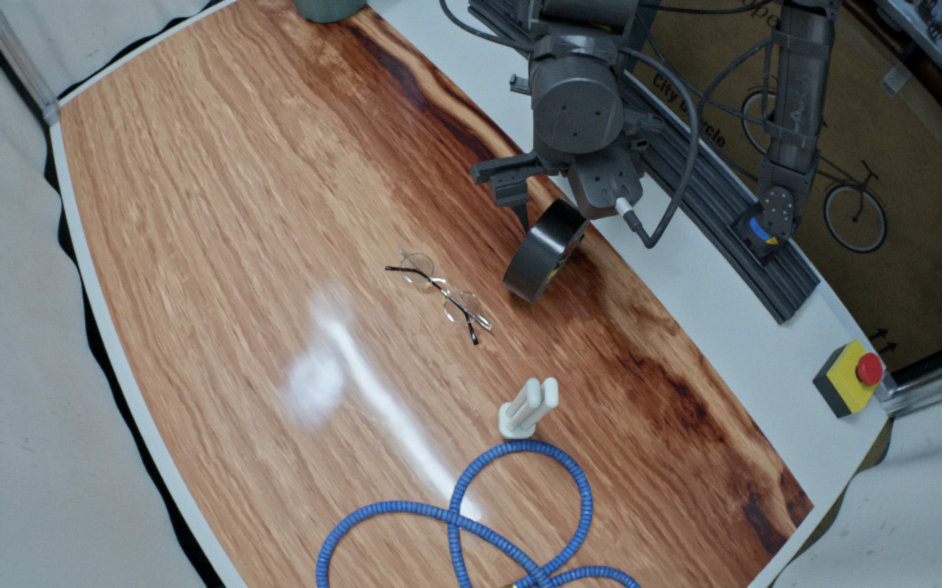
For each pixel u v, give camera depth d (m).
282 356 0.544
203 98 0.679
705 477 0.520
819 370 0.574
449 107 0.686
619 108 0.325
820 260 1.397
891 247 1.121
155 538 0.414
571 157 0.409
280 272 0.581
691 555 0.486
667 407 0.549
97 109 0.670
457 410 0.536
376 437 0.520
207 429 0.507
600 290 0.597
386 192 0.628
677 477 0.519
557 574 0.476
